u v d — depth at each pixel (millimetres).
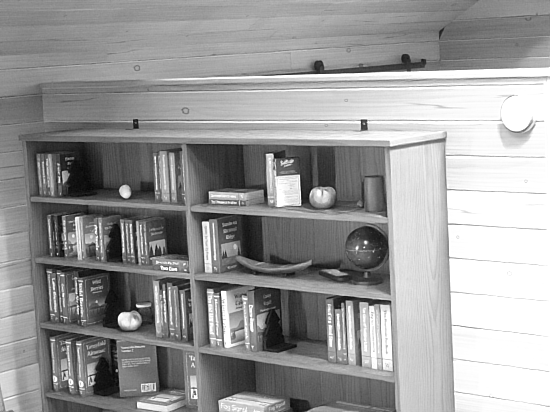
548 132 4449
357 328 4756
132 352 5658
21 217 6035
